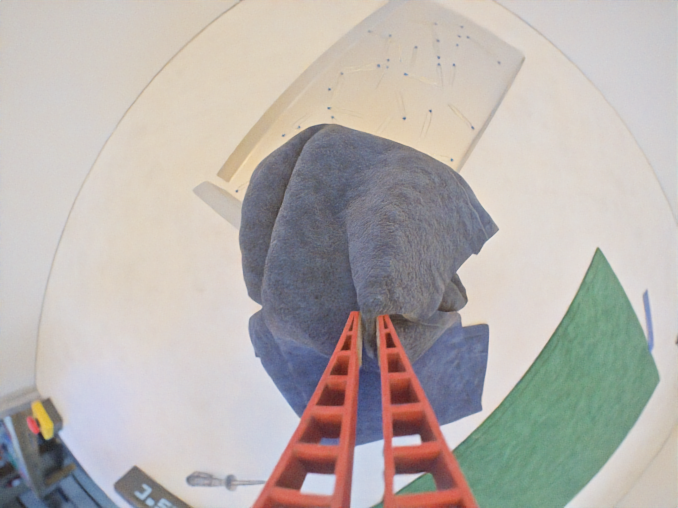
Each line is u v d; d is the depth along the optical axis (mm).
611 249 177
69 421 241
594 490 156
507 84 189
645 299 165
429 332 125
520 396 181
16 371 197
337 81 202
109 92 185
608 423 163
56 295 239
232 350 209
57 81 112
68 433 244
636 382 159
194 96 219
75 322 233
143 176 222
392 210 130
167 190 218
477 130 193
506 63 189
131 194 223
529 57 187
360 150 172
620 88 141
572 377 175
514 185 190
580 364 174
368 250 122
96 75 153
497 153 192
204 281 212
